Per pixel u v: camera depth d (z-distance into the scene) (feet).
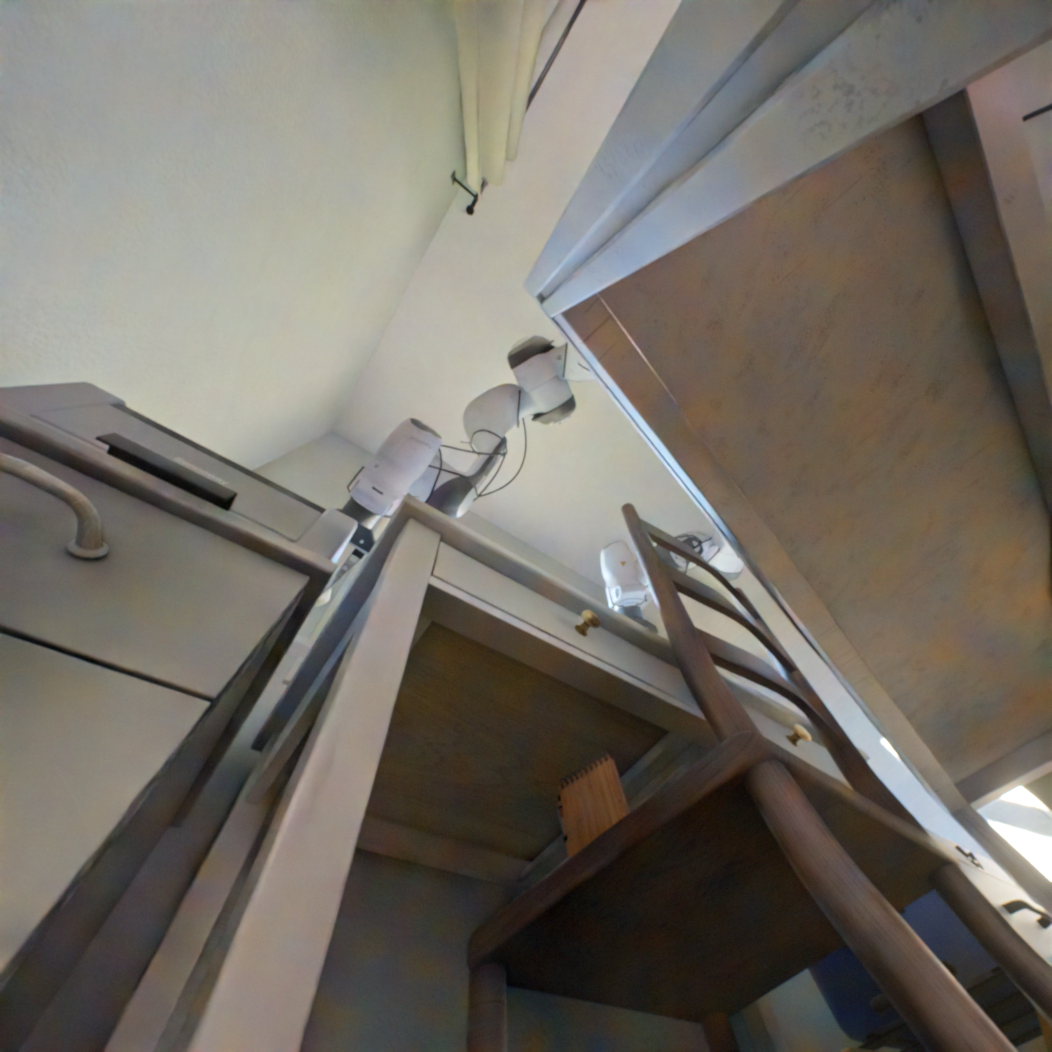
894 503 1.685
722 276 1.273
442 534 1.770
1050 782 6.830
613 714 1.915
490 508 7.591
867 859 1.321
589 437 7.247
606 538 8.113
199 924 1.440
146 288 1.871
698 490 1.430
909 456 1.603
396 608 1.182
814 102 0.230
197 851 1.768
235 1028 0.444
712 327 1.330
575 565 8.290
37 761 0.631
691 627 1.524
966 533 1.789
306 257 2.988
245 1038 0.443
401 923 1.983
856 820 1.218
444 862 2.139
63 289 1.536
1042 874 2.152
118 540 1.024
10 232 1.290
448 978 1.919
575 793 1.761
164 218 1.756
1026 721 2.409
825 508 1.659
